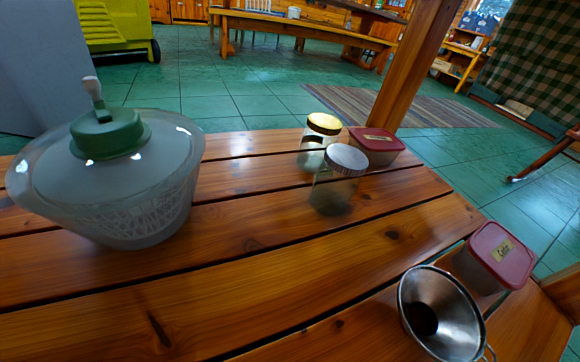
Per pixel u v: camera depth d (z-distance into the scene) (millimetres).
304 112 1320
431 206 512
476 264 396
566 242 845
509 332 297
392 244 403
